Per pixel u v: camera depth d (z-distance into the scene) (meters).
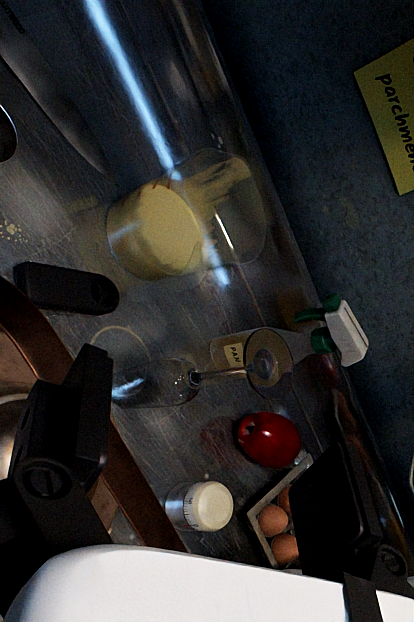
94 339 0.656
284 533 0.856
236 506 0.827
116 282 0.682
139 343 0.705
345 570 0.175
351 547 0.176
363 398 0.955
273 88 0.729
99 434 0.130
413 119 0.682
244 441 0.797
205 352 0.791
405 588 0.170
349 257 0.820
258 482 0.867
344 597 0.129
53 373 0.335
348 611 0.127
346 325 0.683
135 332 0.701
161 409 0.728
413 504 1.048
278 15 0.679
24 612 0.089
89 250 0.655
